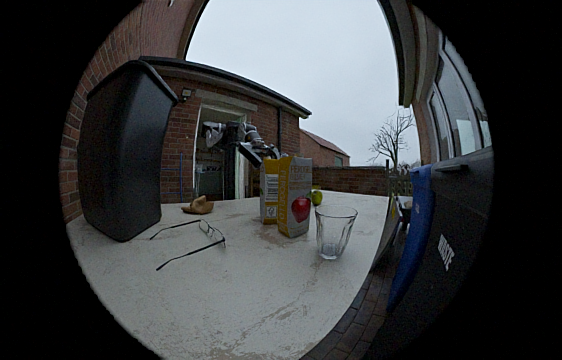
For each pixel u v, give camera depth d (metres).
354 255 0.181
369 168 1.953
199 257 0.170
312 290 0.118
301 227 0.285
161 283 0.081
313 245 0.239
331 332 0.280
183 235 0.230
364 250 0.189
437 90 0.392
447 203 0.123
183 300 0.073
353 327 0.264
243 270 0.160
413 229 0.419
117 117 0.095
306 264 0.178
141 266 0.087
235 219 0.383
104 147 0.082
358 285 0.107
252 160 0.380
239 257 0.193
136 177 0.174
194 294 0.089
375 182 1.874
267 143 2.418
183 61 1.003
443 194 0.140
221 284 0.121
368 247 0.195
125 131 0.123
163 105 0.233
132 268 0.071
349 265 0.157
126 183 0.140
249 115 2.187
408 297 0.137
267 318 0.076
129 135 0.137
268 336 0.052
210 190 4.558
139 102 0.140
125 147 0.131
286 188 0.278
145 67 0.110
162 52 1.086
